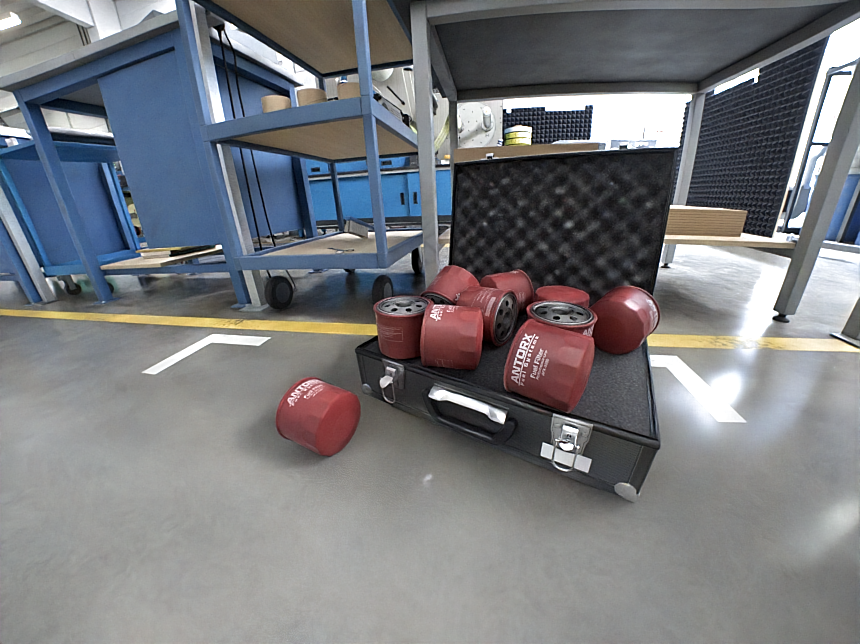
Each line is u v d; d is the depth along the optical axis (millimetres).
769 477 326
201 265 1105
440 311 412
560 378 300
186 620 224
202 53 728
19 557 261
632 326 416
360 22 571
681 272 1279
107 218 1642
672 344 664
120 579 250
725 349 628
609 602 234
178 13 609
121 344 789
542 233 627
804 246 667
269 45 915
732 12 595
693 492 323
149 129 876
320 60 1095
